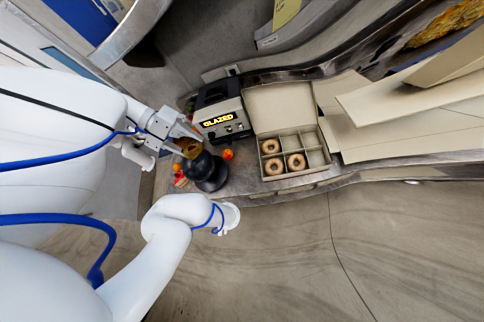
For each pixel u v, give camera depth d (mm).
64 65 1899
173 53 616
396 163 415
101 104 171
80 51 638
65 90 156
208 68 776
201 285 1227
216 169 677
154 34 549
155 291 168
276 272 1053
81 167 154
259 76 795
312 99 483
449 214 889
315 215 1171
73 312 98
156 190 2081
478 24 541
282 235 1229
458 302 796
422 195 936
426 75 316
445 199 915
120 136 261
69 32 597
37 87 146
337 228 1001
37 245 137
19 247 96
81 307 100
